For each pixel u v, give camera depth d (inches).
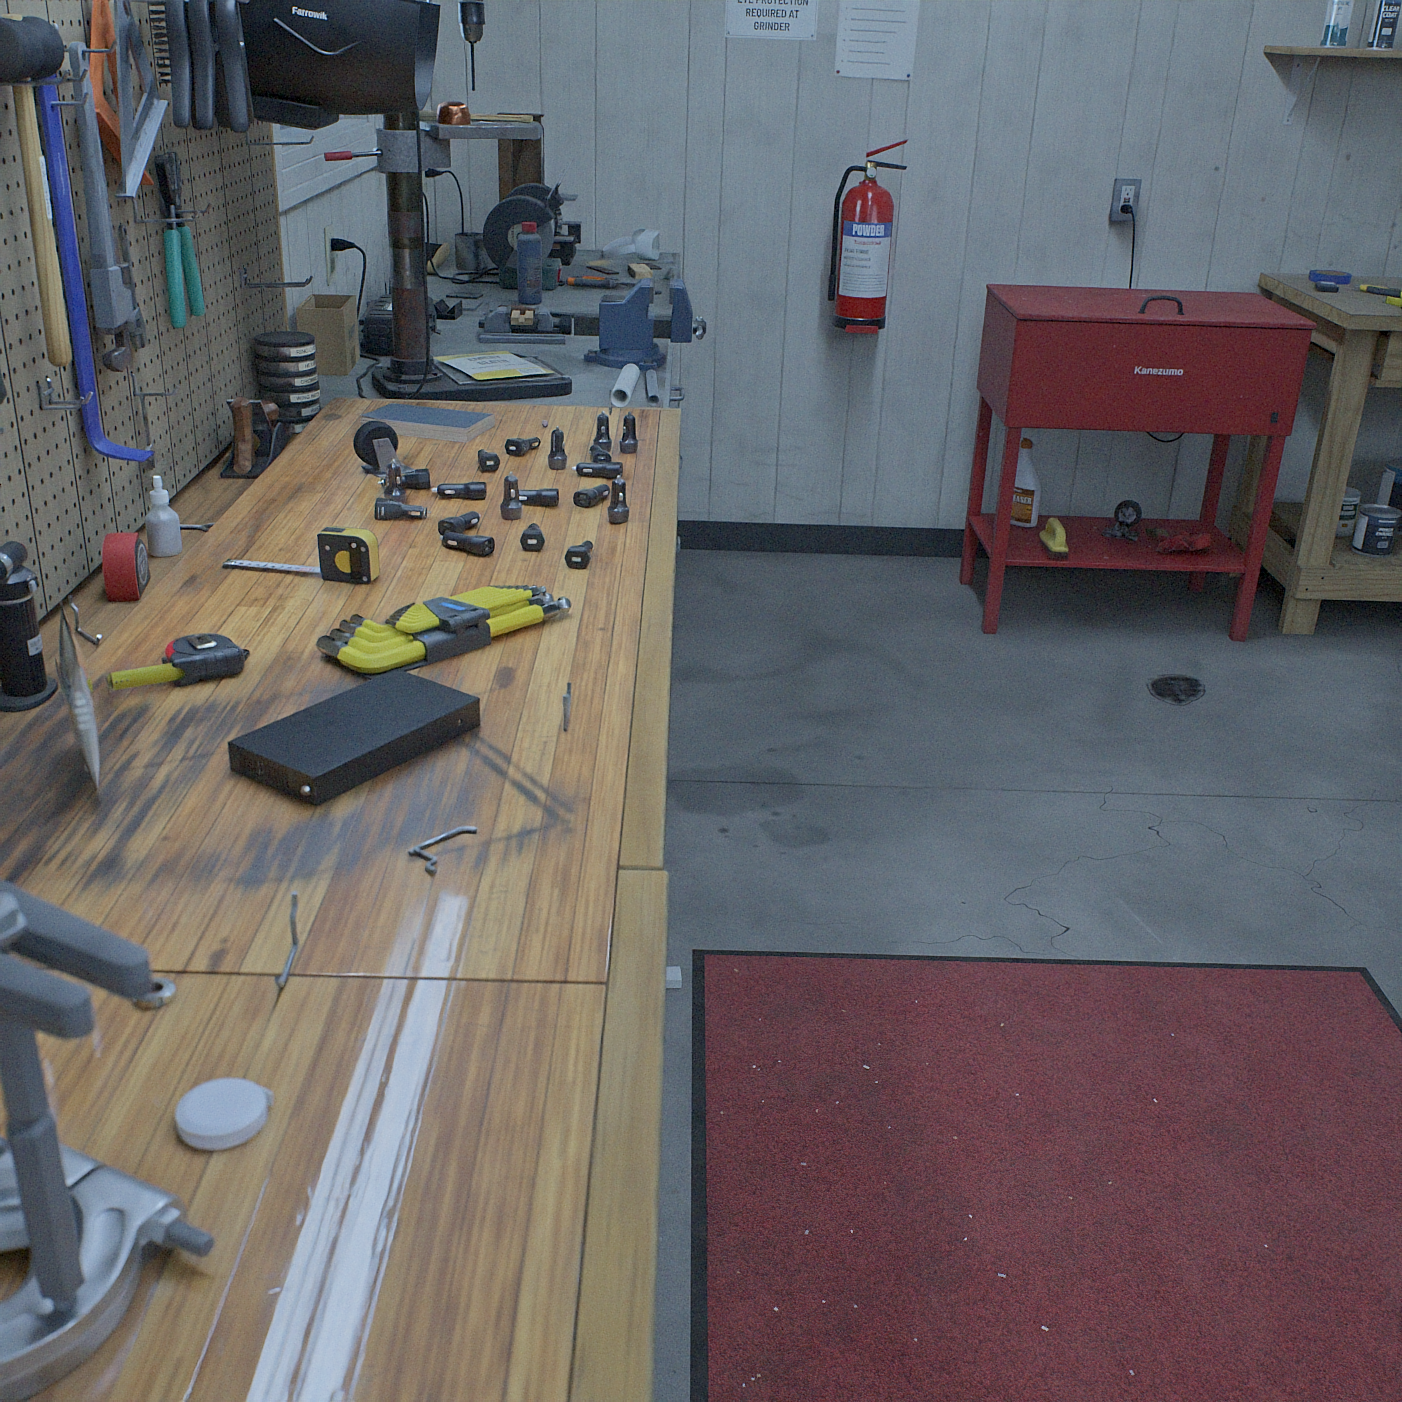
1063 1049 96.85
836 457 180.09
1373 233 169.45
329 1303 30.53
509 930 43.03
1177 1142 89.14
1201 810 127.56
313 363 95.82
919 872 116.73
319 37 77.24
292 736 51.36
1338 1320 77.22
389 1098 36.29
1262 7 159.75
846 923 109.83
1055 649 159.26
